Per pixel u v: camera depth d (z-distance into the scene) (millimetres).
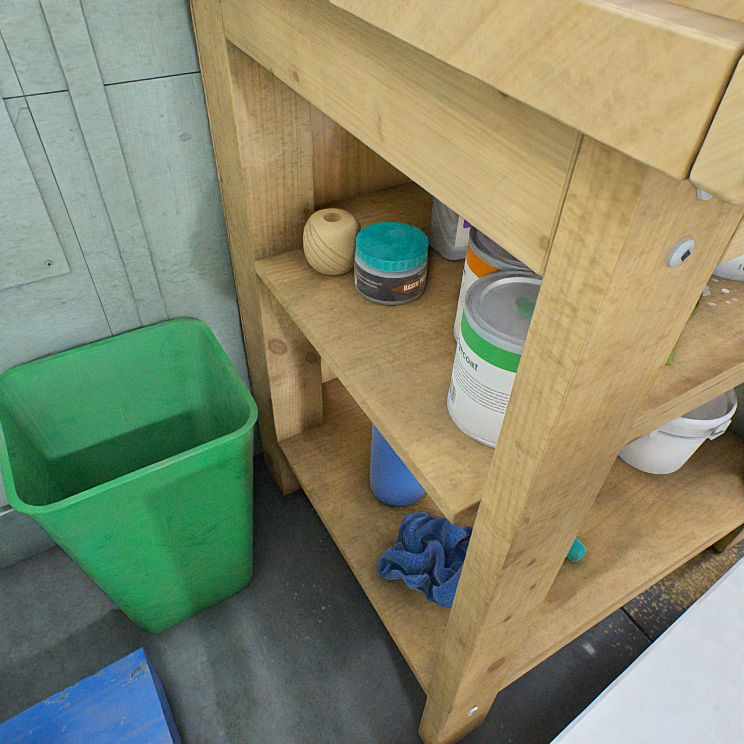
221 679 888
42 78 622
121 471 915
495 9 234
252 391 1034
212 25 593
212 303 903
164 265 823
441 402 587
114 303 820
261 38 504
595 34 201
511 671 754
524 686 893
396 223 709
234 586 953
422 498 933
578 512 466
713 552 1061
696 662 224
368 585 828
